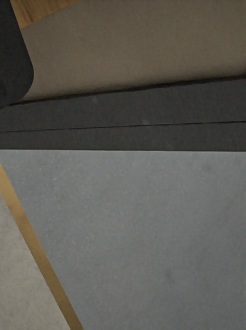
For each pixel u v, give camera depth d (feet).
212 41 2.112
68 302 4.859
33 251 4.681
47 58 2.950
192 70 2.258
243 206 5.918
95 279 4.996
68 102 2.923
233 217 5.846
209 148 2.336
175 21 2.196
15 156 4.585
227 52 2.086
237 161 5.860
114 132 2.759
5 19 0.732
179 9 2.152
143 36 2.364
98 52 2.627
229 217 5.816
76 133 3.008
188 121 2.350
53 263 4.779
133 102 2.548
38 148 3.387
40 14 1.362
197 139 2.363
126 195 5.151
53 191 4.769
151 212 5.299
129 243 5.177
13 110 3.389
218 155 5.720
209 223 5.675
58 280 4.806
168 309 5.427
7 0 0.725
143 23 2.327
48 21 2.790
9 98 0.772
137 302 5.236
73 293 4.883
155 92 2.411
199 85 2.208
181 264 5.498
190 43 2.196
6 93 0.768
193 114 2.309
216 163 5.708
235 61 2.079
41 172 4.708
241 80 2.046
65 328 4.847
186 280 5.536
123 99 2.589
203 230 5.635
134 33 2.394
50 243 4.762
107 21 2.479
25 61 0.765
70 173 4.850
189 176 5.528
